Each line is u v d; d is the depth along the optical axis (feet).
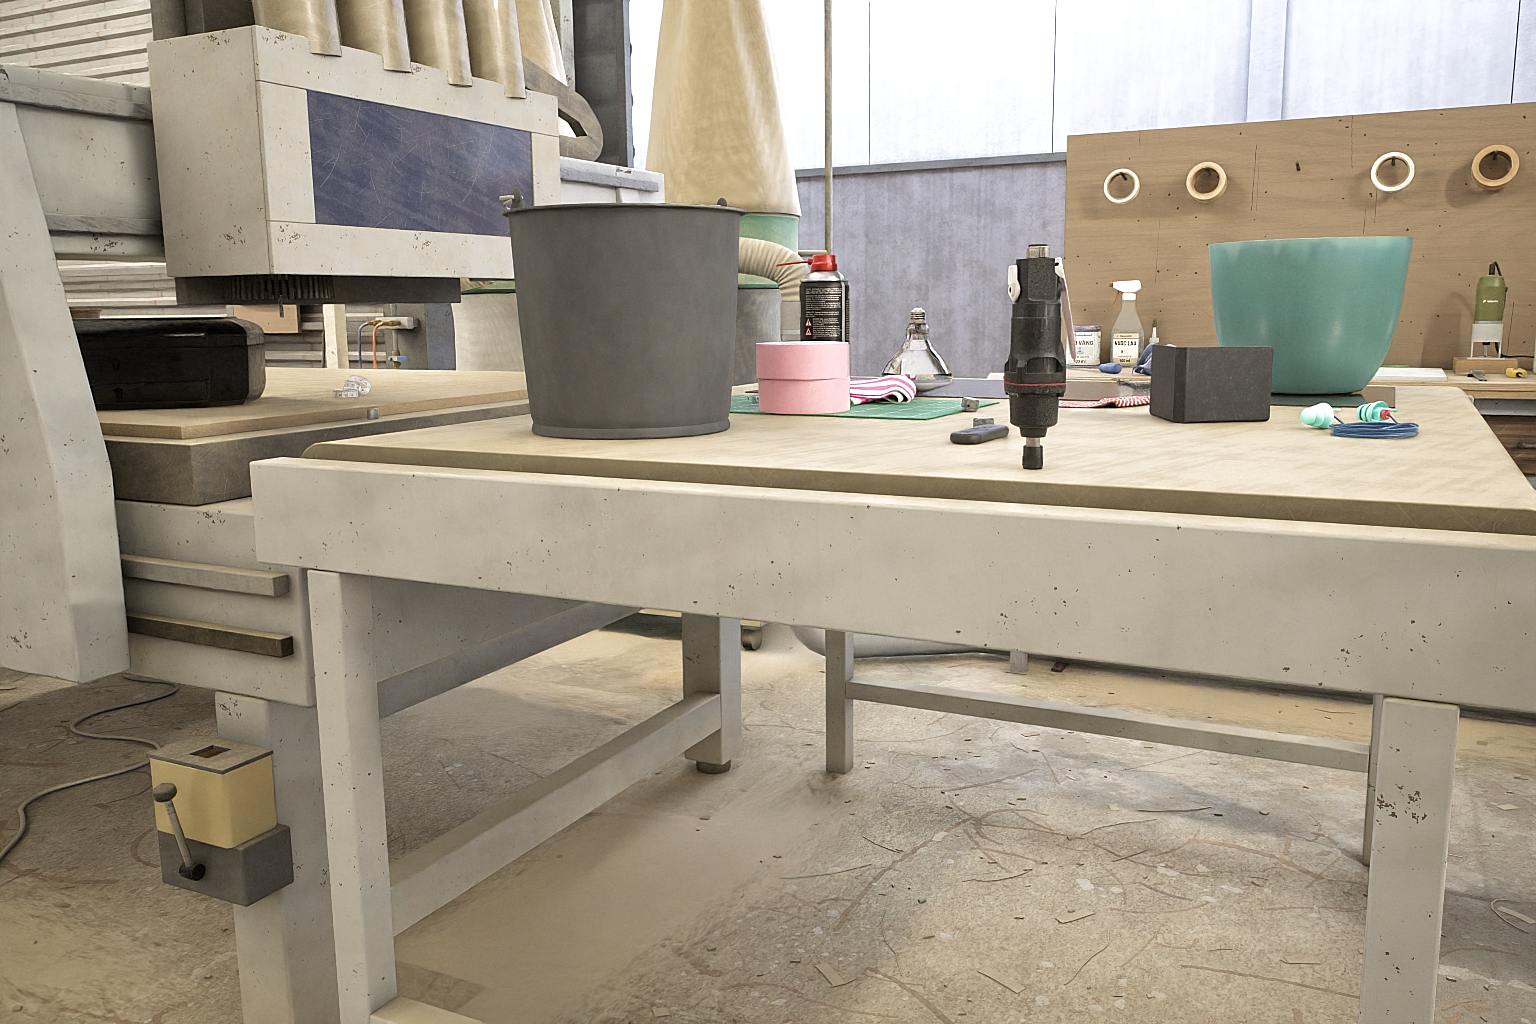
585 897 7.280
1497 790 8.695
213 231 5.574
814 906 7.143
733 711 9.163
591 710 10.649
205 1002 6.228
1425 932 3.028
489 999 6.220
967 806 8.530
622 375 4.640
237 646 5.191
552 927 6.933
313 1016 5.624
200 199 5.581
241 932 5.571
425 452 4.514
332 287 6.017
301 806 5.480
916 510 3.466
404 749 9.763
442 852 6.407
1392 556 2.935
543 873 7.594
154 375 6.310
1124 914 7.006
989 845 7.915
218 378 6.411
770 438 4.694
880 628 3.572
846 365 5.694
